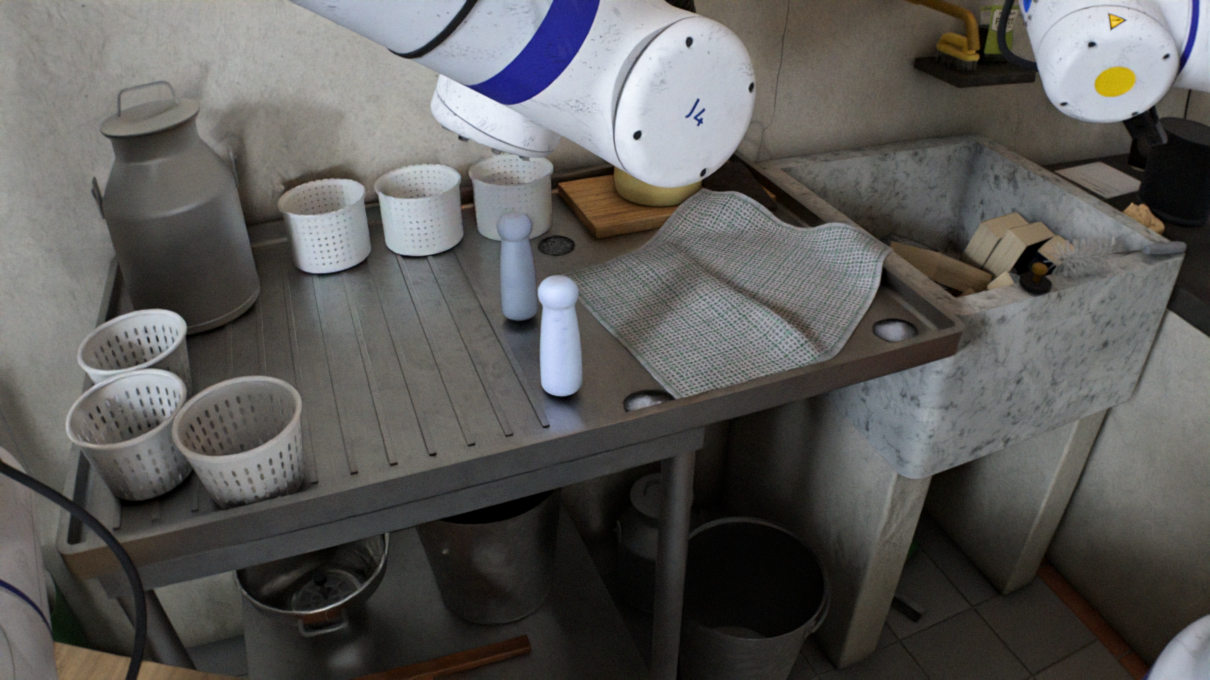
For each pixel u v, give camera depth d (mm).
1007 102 1667
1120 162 1847
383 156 1245
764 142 1494
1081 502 1686
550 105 441
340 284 1122
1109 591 1642
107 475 745
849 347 1008
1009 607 1713
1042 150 1785
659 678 1193
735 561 1601
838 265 1160
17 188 1041
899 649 1636
